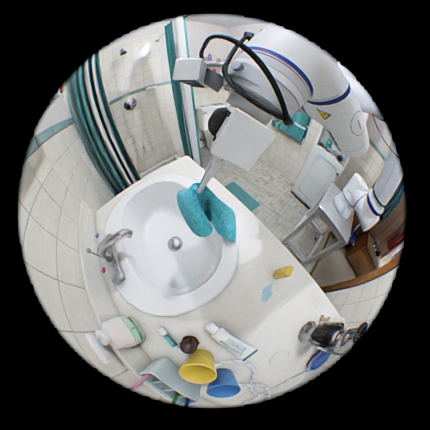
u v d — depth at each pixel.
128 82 0.603
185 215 0.270
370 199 0.235
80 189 0.309
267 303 0.218
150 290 0.231
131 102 0.811
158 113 1.184
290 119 0.080
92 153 0.482
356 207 0.373
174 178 0.422
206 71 0.073
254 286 0.246
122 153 0.655
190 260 0.407
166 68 0.708
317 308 0.178
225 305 0.225
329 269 0.870
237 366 0.119
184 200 0.236
